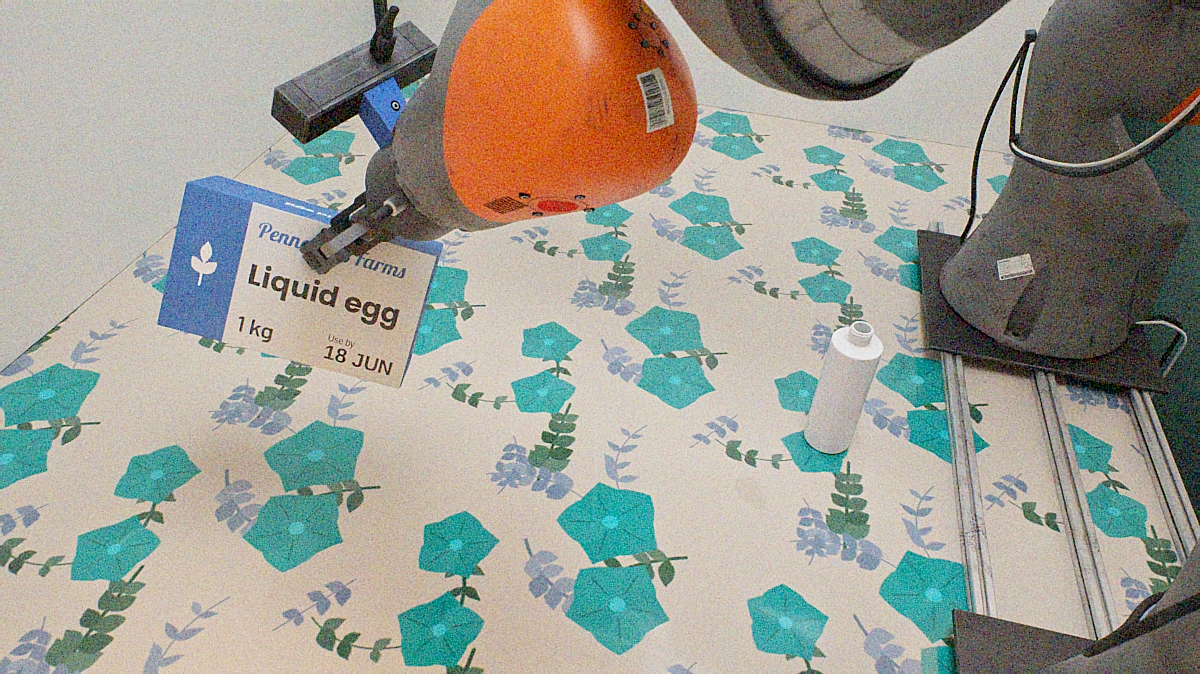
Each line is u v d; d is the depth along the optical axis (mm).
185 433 896
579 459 907
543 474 887
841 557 833
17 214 927
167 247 1147
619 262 1195
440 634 740
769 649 751
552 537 827
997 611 798
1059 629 787
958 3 303
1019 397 1034
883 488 905
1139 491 928
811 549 837
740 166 1439
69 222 1000
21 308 956
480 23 432
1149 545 871
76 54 962
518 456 904
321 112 532
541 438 926
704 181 1390
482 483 872
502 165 443
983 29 1427
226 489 844
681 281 1170
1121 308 1046
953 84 1493
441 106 464
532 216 504
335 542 805
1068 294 1020
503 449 910
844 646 758
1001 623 757
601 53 406
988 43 1439
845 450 945
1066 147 958
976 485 890
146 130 1094
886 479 916
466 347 1033
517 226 1248
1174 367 1415
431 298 1102
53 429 888
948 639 771
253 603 750
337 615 747
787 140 1527
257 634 728
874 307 1155
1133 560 855
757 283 1179
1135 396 1019
